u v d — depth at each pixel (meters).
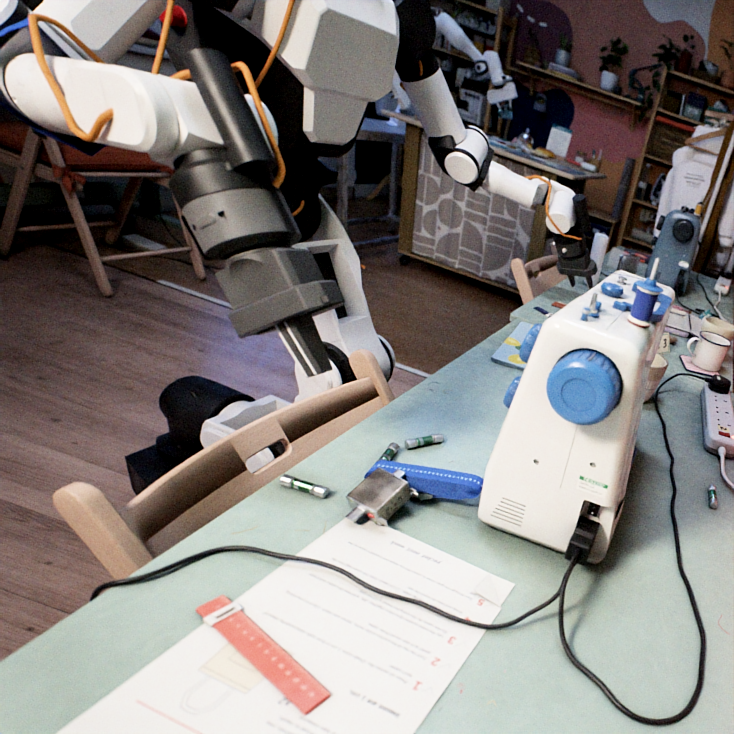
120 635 0.421
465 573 0.575
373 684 0.445
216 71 0.461
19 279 2.093
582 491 0.581
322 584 0.512
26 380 1.637
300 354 0.549
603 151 4.977
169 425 1.306
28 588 1.123
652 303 0.538
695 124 4.576
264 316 0.523
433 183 3.292
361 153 4.619
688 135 4.533
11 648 1.021
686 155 2.499
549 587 0.594
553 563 0.627
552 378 0.490
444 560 0.581
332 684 0.436
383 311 2.848
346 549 0.555
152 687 0.396
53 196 2.333
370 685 0.444
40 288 2.083
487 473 0.598
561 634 0.526
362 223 3.740
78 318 1.989
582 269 1.499
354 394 0.834
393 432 0.753
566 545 0.621
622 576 0.643
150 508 0.544
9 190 2.183
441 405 0.851
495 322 3.188
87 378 1.725
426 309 3.046
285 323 0.535
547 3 4.526
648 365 0.587
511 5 4.576
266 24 0.765
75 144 0.595
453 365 0.981
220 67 0.463
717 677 0.557
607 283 0.631
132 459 1.284
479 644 0.508
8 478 1.331
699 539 0.751
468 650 0.498
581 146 4.989
